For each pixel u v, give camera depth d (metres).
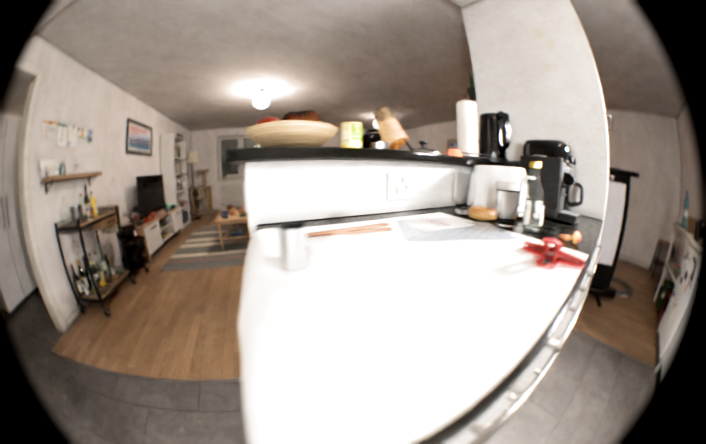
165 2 0.666
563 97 0.601
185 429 0.460
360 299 0.237
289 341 0.161
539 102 0.740
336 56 2.079
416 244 0.413
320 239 0.451
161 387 0.636
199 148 5.210
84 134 1.020
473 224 0.542
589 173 0.558
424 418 0.090
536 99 0.751
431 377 0.123
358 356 0.152
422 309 0.211
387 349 0.158
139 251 1.684
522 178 0.581
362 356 0.152
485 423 0.272
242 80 2.487
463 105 0.817
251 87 2.801
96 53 0.679
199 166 5.305
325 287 0.264
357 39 1.711
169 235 2.853
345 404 0.103
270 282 0.263
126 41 0.822
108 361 0.587
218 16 1.073
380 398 0.110
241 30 1.356
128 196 2.076
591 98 0.454
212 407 0.644
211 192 5.573
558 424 0.303
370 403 0.105
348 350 0.158
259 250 0.376
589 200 0.572
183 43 1.270
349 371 0.134
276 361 0.139
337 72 2.534
